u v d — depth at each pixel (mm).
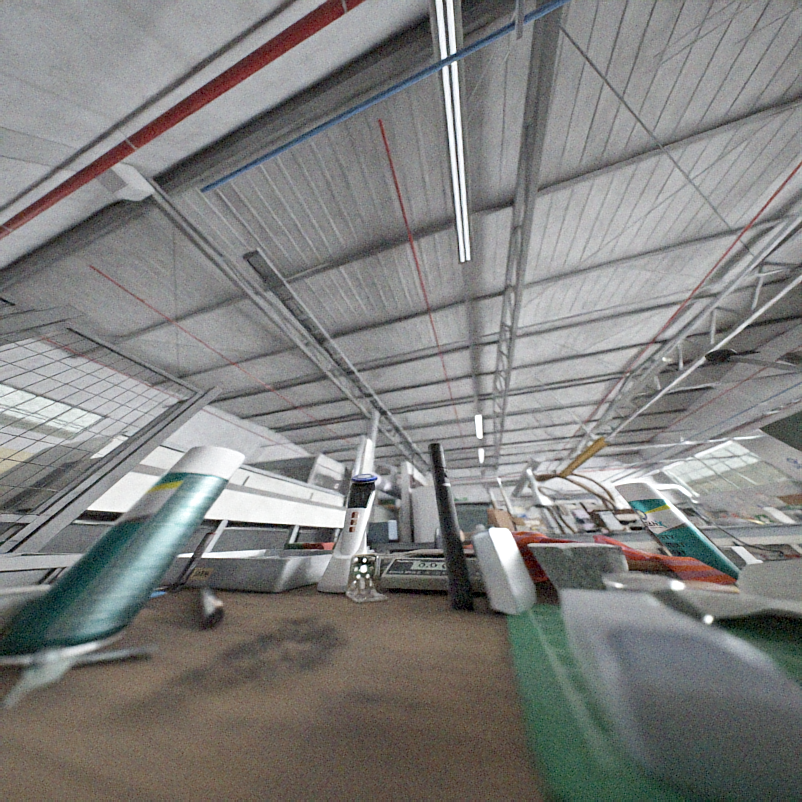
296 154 2482
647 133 2443
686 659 68
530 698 87
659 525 375
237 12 1345
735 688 62
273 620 182
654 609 95
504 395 6093
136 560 163
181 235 3149
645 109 2290
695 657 68
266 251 3377
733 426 4981
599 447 3624
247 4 1324
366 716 82
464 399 7967
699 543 338
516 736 73
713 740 58
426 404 8369
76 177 2012
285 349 5240
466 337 5249
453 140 1488
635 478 10431
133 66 1429
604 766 61
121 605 150
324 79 2059
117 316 4341
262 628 165
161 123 1757
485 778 61
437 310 4365
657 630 76
